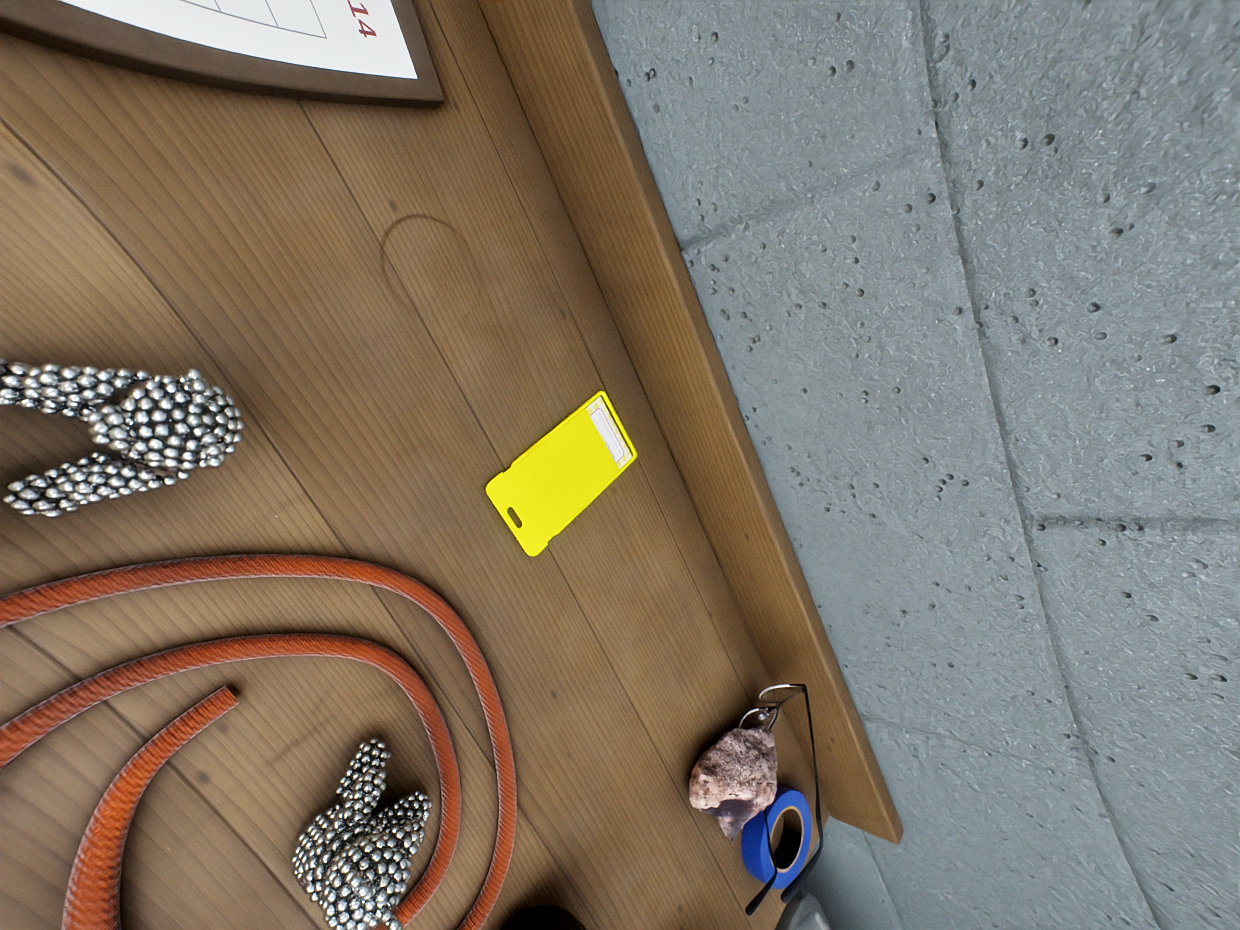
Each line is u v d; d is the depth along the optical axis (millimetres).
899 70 311
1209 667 380
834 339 404
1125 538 364
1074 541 381
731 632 572
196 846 306
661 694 510
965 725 515
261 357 322
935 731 540
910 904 712
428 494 379
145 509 292
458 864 390
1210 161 276
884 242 355
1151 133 279
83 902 278
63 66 289
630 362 493
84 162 287
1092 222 299
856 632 534
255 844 320
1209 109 271
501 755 400
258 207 324
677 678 523
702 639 545
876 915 773
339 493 346
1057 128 291
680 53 369
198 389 241
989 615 444
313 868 307
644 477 501
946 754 549
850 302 384
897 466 425
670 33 367
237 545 314
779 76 344
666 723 513
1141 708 417
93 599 276
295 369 333
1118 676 413
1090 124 285
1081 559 384
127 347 290
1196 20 264
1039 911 585
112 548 285
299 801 332
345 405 349
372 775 326
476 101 407
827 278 385
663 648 512
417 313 377
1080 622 407
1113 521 365
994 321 343
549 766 435
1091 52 277
